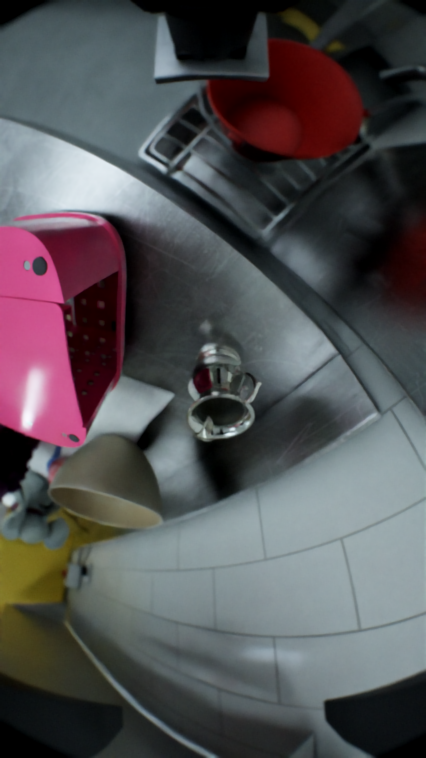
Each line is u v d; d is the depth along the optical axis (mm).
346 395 232
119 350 203
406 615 79
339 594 136
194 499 347
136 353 257
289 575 186
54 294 96
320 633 117
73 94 371
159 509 288
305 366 280
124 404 307
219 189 711
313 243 426
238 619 184
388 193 285
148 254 189
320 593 150
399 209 249
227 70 74
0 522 2682
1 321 101
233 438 354
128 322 231
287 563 198
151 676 166
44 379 128
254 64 68
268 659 122
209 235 182
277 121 368
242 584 217
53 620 488
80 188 139
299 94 263
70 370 124
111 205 155
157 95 477
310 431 248
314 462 250
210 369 215
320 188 535
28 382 130
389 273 229
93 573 580
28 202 134
